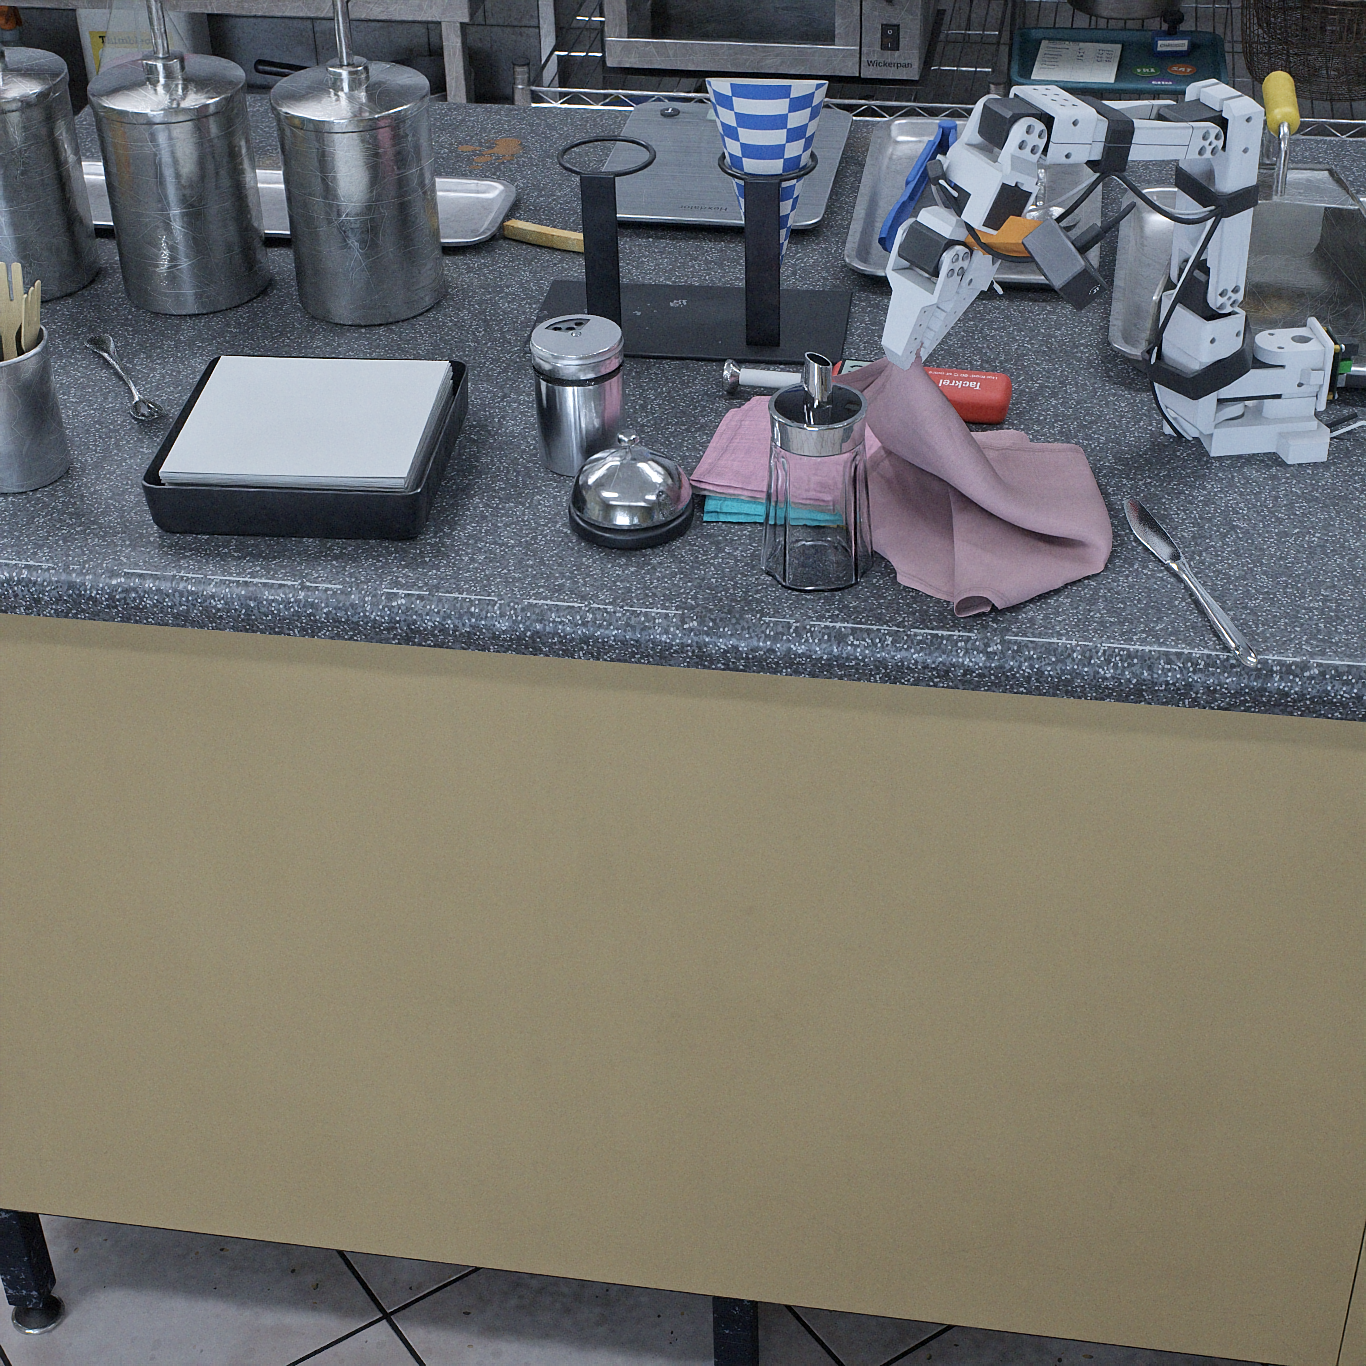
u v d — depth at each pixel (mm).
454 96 3402
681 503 1547
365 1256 2199
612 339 1589
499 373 1755
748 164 1699
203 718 1625
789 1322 2122
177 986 1782
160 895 1730
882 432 1551
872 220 1947
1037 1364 2077
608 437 1614
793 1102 1737
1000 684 1463
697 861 1621
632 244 1935
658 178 1999
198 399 1637
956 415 1503
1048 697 1492
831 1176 1775
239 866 1700
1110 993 1623
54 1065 1858
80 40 4151
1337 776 1488
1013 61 3343
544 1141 1809
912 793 1555
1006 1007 1648
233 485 1570
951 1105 1711
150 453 1669
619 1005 1712
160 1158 1900
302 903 1710
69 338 1821
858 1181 1773
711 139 2066
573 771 1595
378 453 1569
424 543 1560
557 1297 2153
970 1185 1755
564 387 1586
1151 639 1446
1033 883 1580
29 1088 1879
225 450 1578
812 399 1447
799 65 3325
